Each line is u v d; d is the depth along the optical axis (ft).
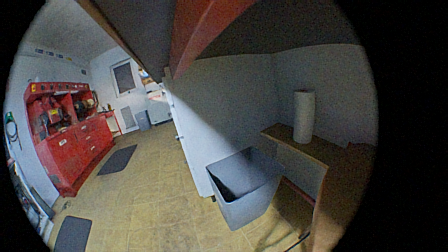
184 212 2.108
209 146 1.765
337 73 0.525
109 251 0.961
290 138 1.396
